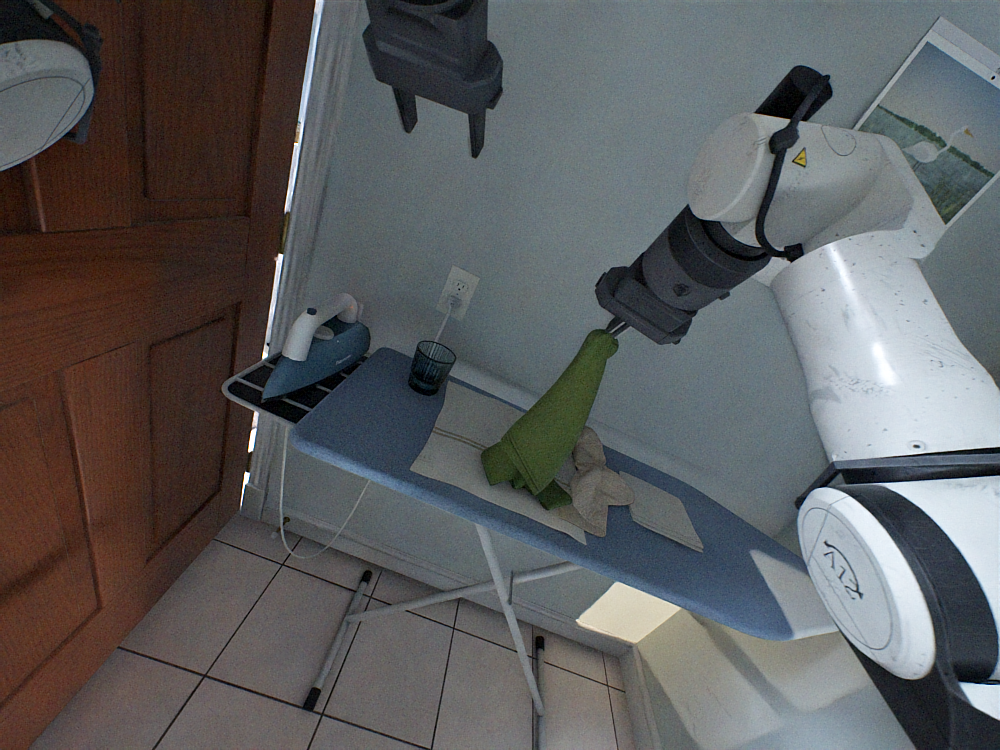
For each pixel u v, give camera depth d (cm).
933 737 13.7
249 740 83.2
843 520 15.9
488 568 125.9
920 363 17.9
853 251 20.5
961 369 17.3
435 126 68.4
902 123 60.9
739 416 89.4
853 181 23.6
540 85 64.0
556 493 63.1
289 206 169.3
